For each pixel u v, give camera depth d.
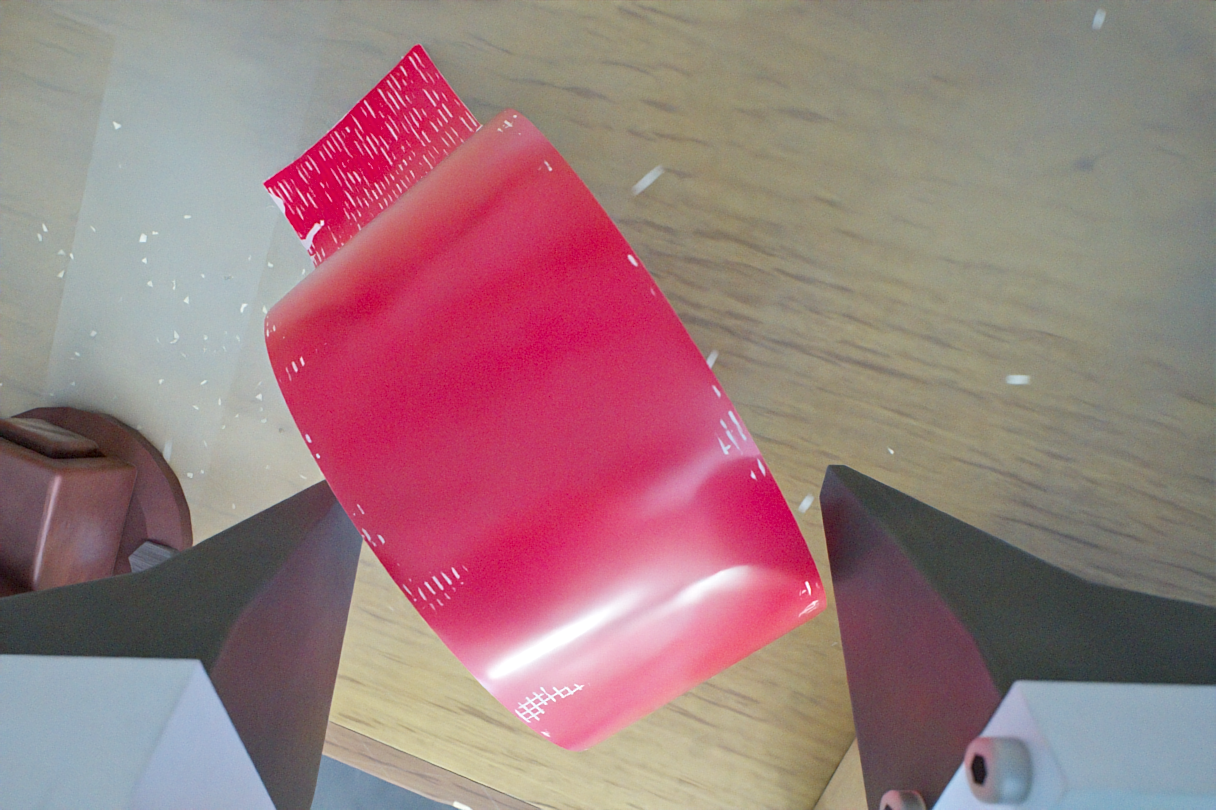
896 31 0.168
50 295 0.204
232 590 0.089
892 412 0.187
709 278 0.184
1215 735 0.062
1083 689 0.066
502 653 0.110
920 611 0.086
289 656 0.097
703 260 0.183
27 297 0.205
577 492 0.100
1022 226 0.174
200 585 0.090
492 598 0.106
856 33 0.168
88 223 0.198
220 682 0.079
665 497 0.100
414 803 0.955
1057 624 0.076
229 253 0.196
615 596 0.107
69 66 0.189
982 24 0.165
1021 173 0.171
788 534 0.105
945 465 0.188
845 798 0.199
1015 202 0.173
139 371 0.206
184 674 0.074
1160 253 0.172
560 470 0.099
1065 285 0.176
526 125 0.105
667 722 0.214
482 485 0.101
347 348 0.106
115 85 0.189
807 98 0.173
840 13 0.168
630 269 0.094
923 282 0.179
